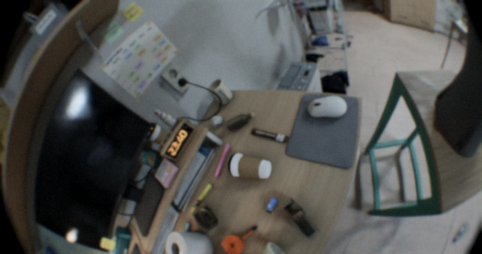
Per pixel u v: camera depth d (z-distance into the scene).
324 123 0.357
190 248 0.262
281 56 1.187
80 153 0.209
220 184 0.428
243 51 0.812
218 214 0.376
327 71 1.348
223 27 0.653
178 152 0.418
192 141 0.433
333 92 1.170
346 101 0.350
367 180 0.719
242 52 0.807
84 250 0.189
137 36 0.357
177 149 0.412
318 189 0.289
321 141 0.339
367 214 0.609
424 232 0.251
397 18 0.936
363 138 0.865
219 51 0.678
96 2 0.116
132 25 0.325
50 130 0.126
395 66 0.896
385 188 0.615
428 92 0.187
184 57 0.542
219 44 0.666
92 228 0.202
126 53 0.348
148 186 0.424
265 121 0.469
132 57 0.371
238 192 0.385
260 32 0.898
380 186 0.643
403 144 0.578
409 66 0.781
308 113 0.398
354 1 1.959
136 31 0.346
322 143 0.335
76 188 0.188
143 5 0.319
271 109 0.482
